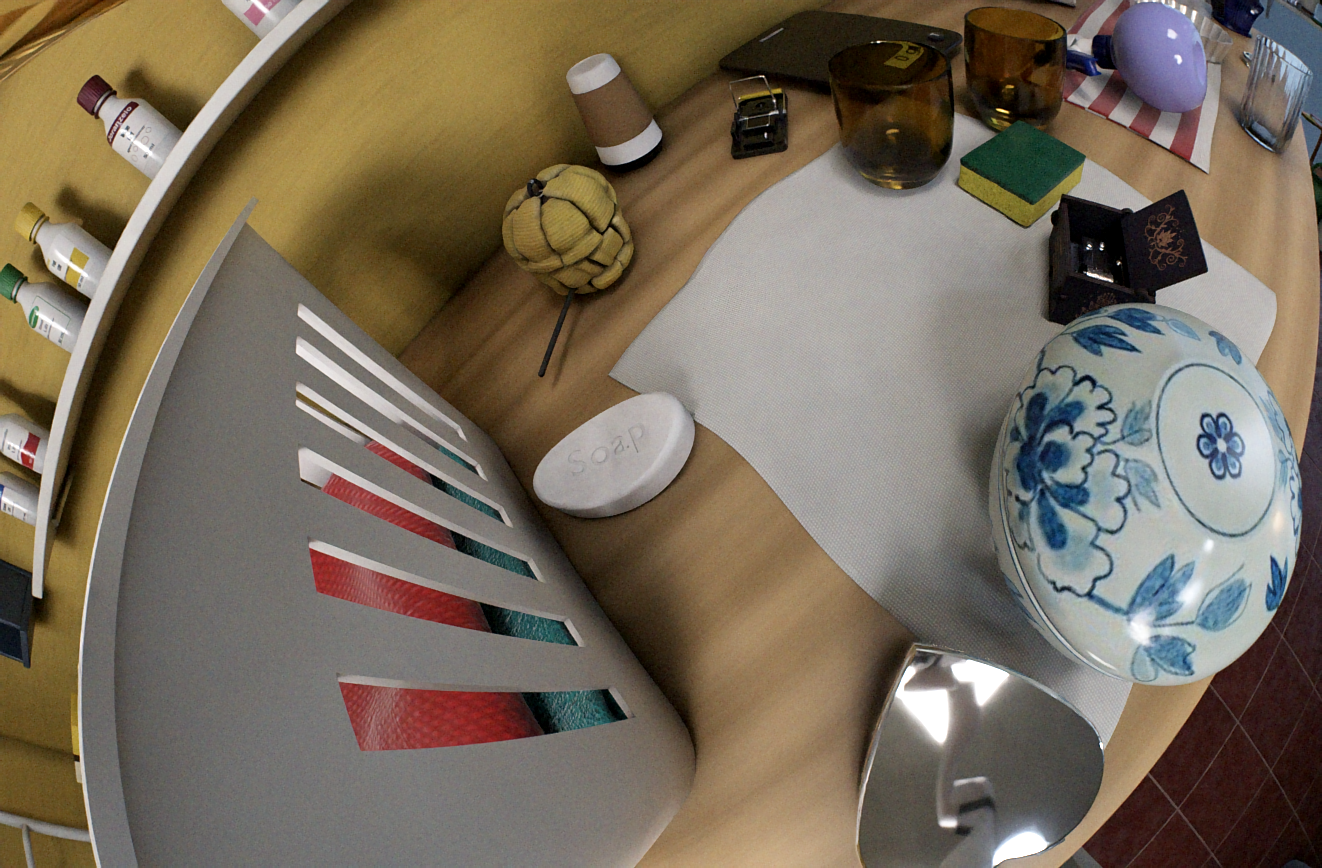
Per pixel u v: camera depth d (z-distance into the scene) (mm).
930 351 215
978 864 92
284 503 84
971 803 105
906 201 256
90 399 225
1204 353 75
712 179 342
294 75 223
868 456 210
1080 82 224
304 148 267
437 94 306
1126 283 163
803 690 181
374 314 400
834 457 217
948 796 110
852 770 157
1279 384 102
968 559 172
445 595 208
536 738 100
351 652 73
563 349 329
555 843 74
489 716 173
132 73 123
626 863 98
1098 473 89
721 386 260
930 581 176
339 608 79
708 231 318
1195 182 156
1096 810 96
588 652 172
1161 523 72
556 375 321
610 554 248
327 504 100
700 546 229
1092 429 93
